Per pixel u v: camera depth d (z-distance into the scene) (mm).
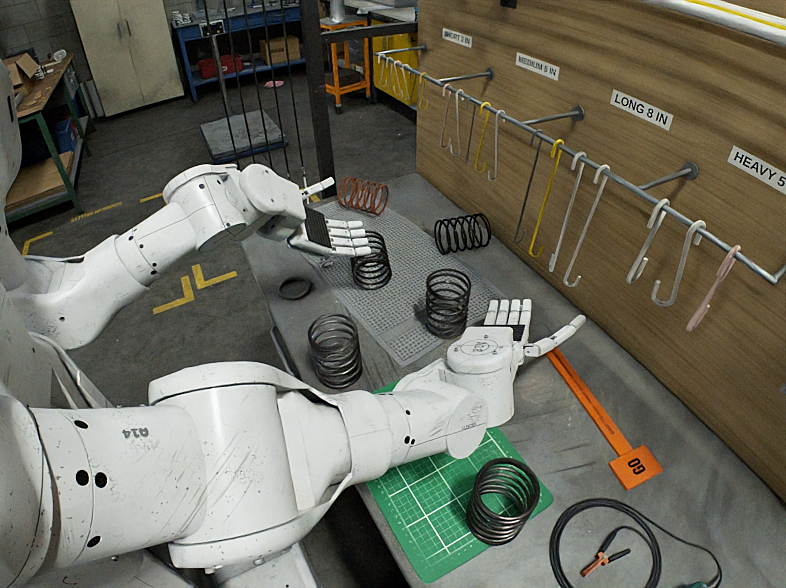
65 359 468
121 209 2857
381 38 3617
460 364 523
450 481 616
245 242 1045
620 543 542
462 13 852
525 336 672
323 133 1072
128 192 3032
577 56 655
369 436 380
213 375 265
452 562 532
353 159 3298
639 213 666
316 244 734
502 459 532
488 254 1006
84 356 1894
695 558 515
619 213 702
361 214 1122
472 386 527
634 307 740
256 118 3757
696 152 541
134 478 208
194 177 533
